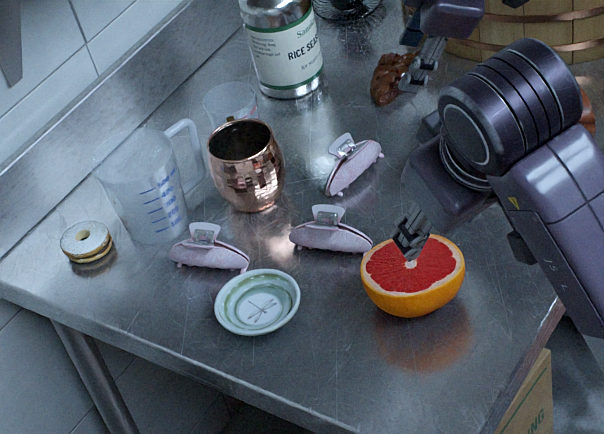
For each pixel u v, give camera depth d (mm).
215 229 1230
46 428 1532
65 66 1366
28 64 1313
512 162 682
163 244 1298
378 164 1333
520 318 1118
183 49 1513
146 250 1296
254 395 1125
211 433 1917
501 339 1103
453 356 1098
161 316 1213
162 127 1468
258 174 1251
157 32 1458
